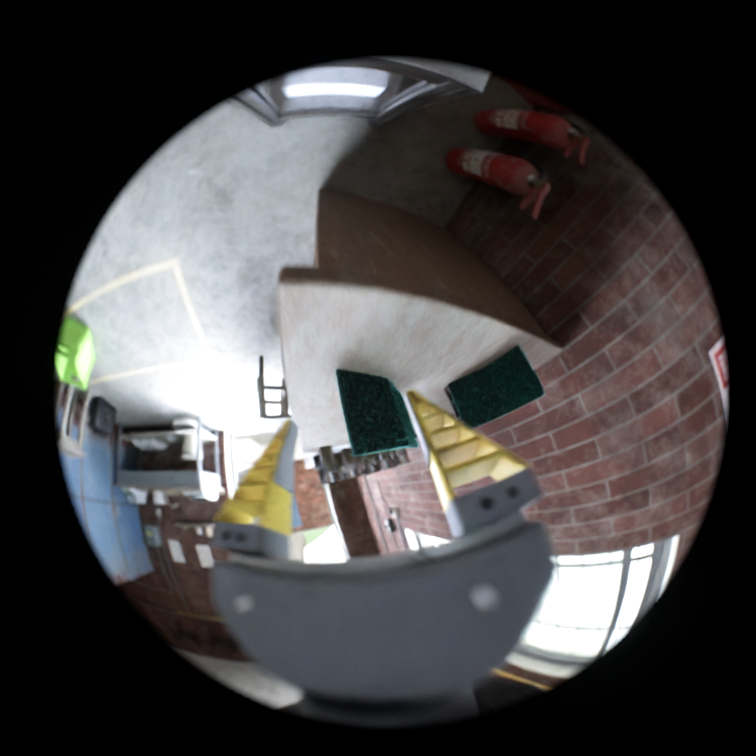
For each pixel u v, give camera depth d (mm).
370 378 223
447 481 58
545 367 430
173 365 760
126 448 805
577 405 351
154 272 287
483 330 201
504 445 570
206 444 1709
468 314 167
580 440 341
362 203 375
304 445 470
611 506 222
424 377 280
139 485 682
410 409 98
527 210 331
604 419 281
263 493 72
